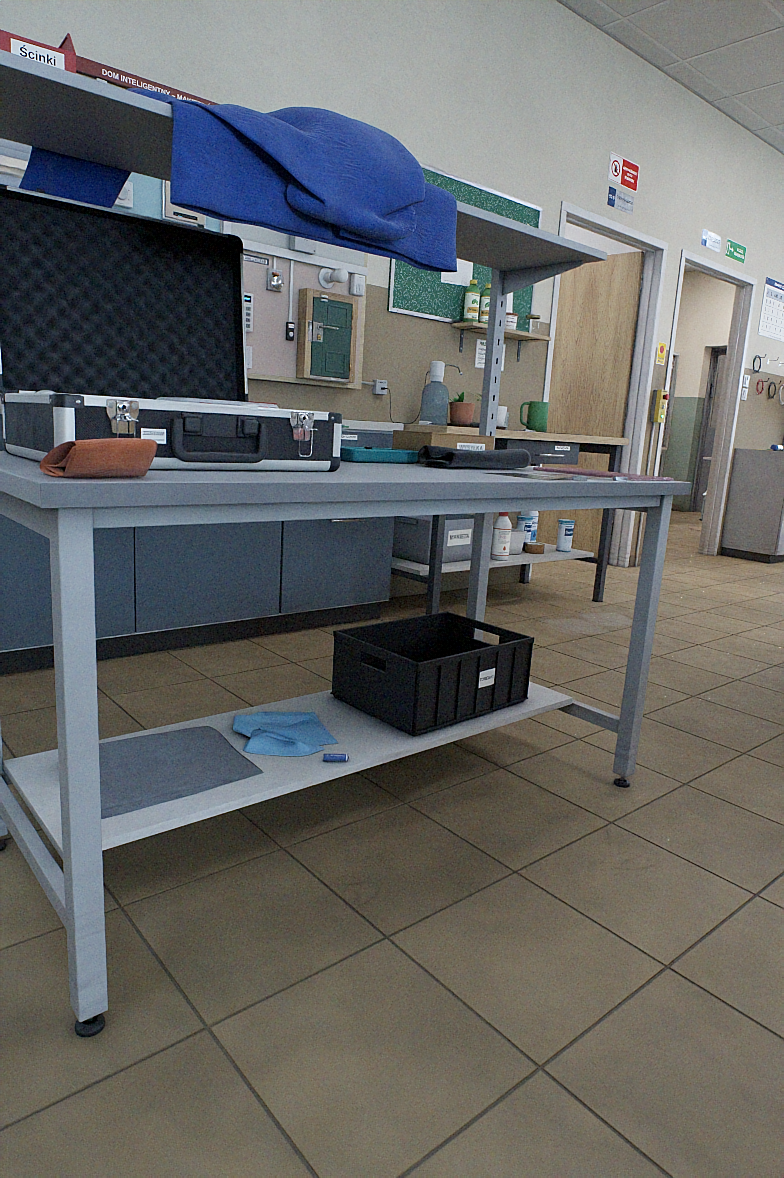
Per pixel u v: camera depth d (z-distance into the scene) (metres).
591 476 1.666
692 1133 0.912
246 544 2.745
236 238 1.449
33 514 0.950
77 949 0.965
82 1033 1.001
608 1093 0.965
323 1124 0.898
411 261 1.408
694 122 4.592
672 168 4.538
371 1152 0.866
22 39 0.972
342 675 1.777
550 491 1.366
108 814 1.222
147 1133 0.871
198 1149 0.856
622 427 4.942
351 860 1.461
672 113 4.431
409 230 1.307
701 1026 1.087
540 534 5.457
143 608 2.536
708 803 1.780
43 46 0.987
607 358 4.938
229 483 0.944
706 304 9.116
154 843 1.475
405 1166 0.852
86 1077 0.941
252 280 2.860
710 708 2.432
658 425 4.999
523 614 3.562
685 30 3.839
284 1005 1.083
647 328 4.762
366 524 3.092
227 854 1.454
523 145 3.704
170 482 0.896
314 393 3.210
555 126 3.821
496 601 3.810
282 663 2.627
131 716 2.091
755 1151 0.891
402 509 1.187
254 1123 0.894
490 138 3.557
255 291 2.877
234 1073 0.962
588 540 5.189
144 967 1.140
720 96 4.548
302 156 1.185
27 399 1.074
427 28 3.203
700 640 3.281
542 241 1.657
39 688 2.250
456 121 3.406
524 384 4.059
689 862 1.525
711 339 9.111
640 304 4.784
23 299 1.260
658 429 5.009
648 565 1.723
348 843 1.520
